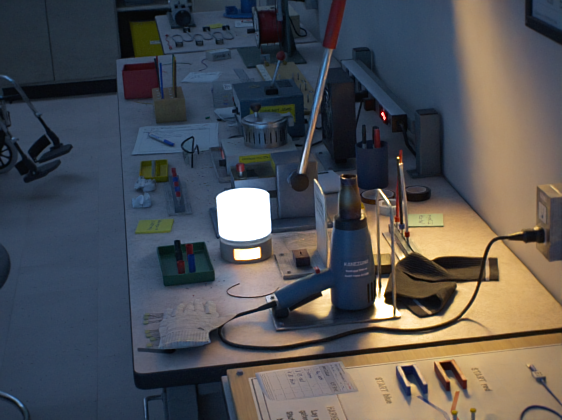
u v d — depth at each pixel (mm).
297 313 2181
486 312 2152
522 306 2167
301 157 2572
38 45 7323
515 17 2279
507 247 2445
